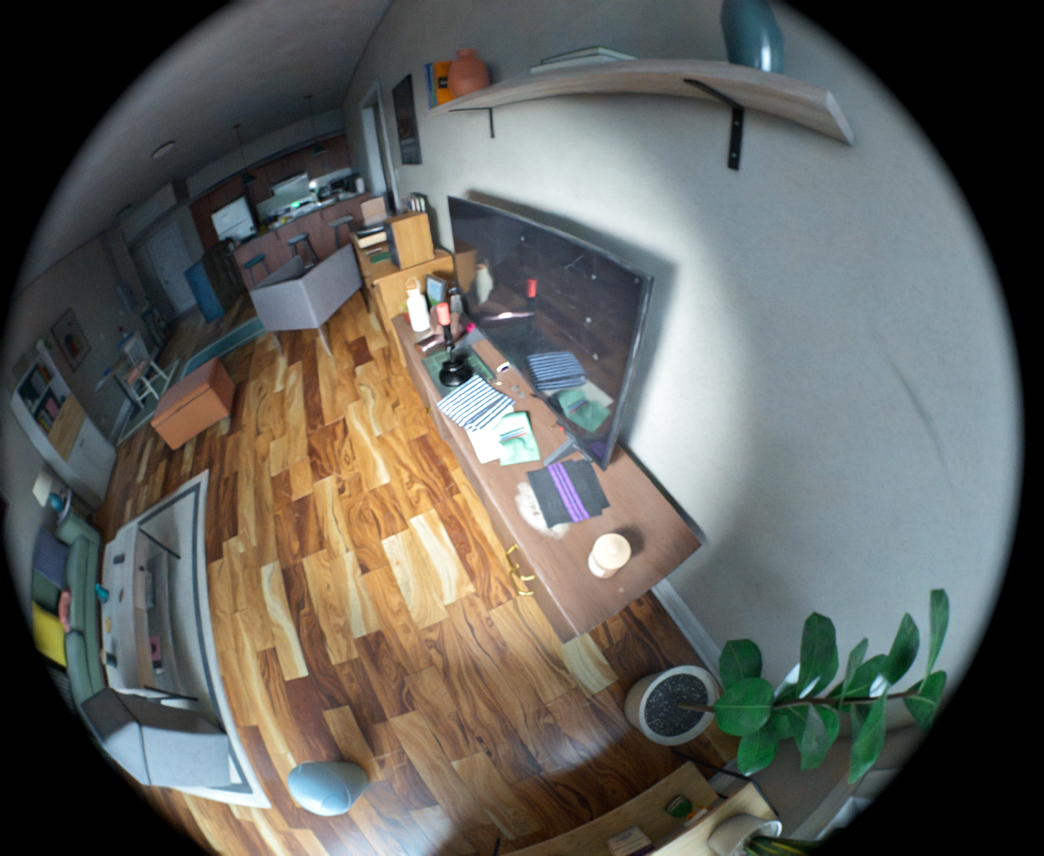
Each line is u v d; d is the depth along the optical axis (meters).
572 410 0.920
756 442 0.609
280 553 1.416
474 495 1.615
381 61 1.235
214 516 1.540
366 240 1.934
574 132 0.616
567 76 0.340
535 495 0.934
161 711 0.449
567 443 0.985
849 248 0.246
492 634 1.197
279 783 0.602
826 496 0.453
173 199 2.383
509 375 1.267
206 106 0.826
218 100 0.875
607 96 0.456
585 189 0.722
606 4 0.212
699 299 0.607
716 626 0.931
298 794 0.435
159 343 3.577
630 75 0.268
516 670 1.095
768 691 0.356
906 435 0.247
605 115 0.504
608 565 0.706
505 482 0.977
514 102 0.694
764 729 0.342
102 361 1.930
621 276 0.528
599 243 0.798
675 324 0.706
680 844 0.228
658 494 0.917
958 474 0.130
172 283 4.015
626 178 0.590
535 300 0.838
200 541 1.417
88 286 1.336
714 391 0.680
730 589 0.822
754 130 0.264
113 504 1.538
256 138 3.002
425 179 1.678
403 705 0.992
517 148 0.842
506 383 1.239
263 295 2.021
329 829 0.482
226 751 0.607
